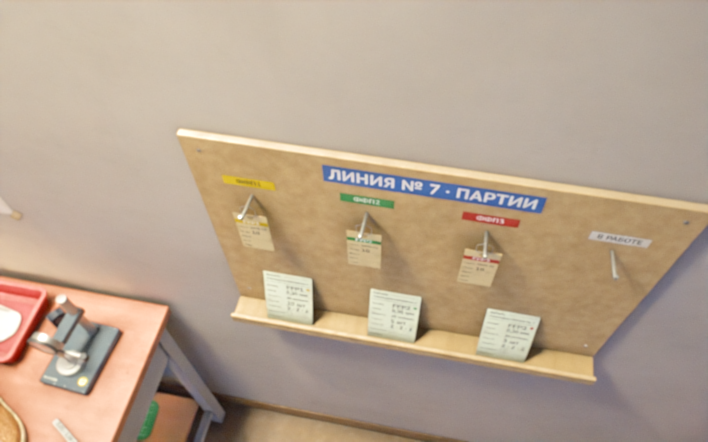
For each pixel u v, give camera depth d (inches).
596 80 26.68
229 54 29.59
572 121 28.98
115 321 57.34
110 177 41.35
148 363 55.79
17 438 49.75
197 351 69.86
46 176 42.90
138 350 55.66
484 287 43.15
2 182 44.87
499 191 33.64
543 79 27.19
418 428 79.28
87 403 52.83
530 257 38.71
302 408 81.97
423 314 48.80
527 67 26.80
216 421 84.55
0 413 50.39
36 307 56.01
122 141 37.51
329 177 35.59
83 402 52.88
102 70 32.35
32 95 35.35
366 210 37.79
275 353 65.25
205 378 78.72
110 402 52.88
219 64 30.30
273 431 84.17
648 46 24.74
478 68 27.37
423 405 70.63
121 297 60.02
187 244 47.58
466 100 29.15
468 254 37.74
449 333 50.61
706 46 24.23
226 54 29.63
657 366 49.83
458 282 43.26
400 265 42.81
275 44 28.49
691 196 31.80
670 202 32.14
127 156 38.80
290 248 43.80
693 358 47.38
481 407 67.22
